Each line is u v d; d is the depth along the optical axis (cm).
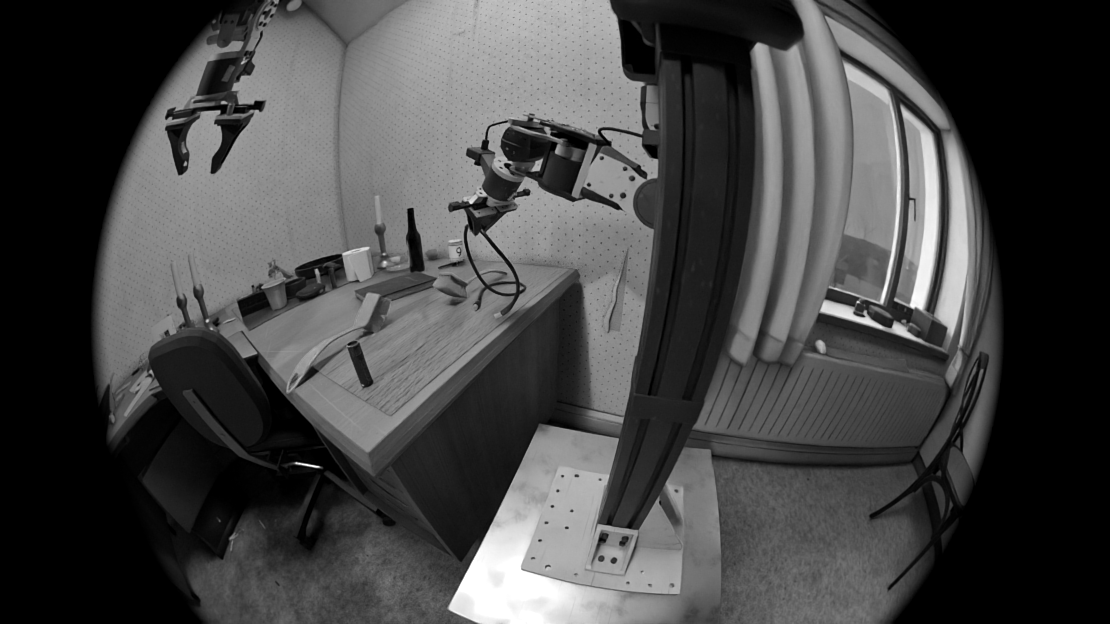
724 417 83.2
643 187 26.5
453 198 98.9
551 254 94.6
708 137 12.8
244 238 75.5
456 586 57.4
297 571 43.2
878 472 58.9
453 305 62.5
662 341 20.6
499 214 47.3
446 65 73.9
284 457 51.1
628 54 17.5
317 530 61.8
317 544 56.7
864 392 55.5
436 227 107.4
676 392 21.1
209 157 40.6
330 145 105.0
